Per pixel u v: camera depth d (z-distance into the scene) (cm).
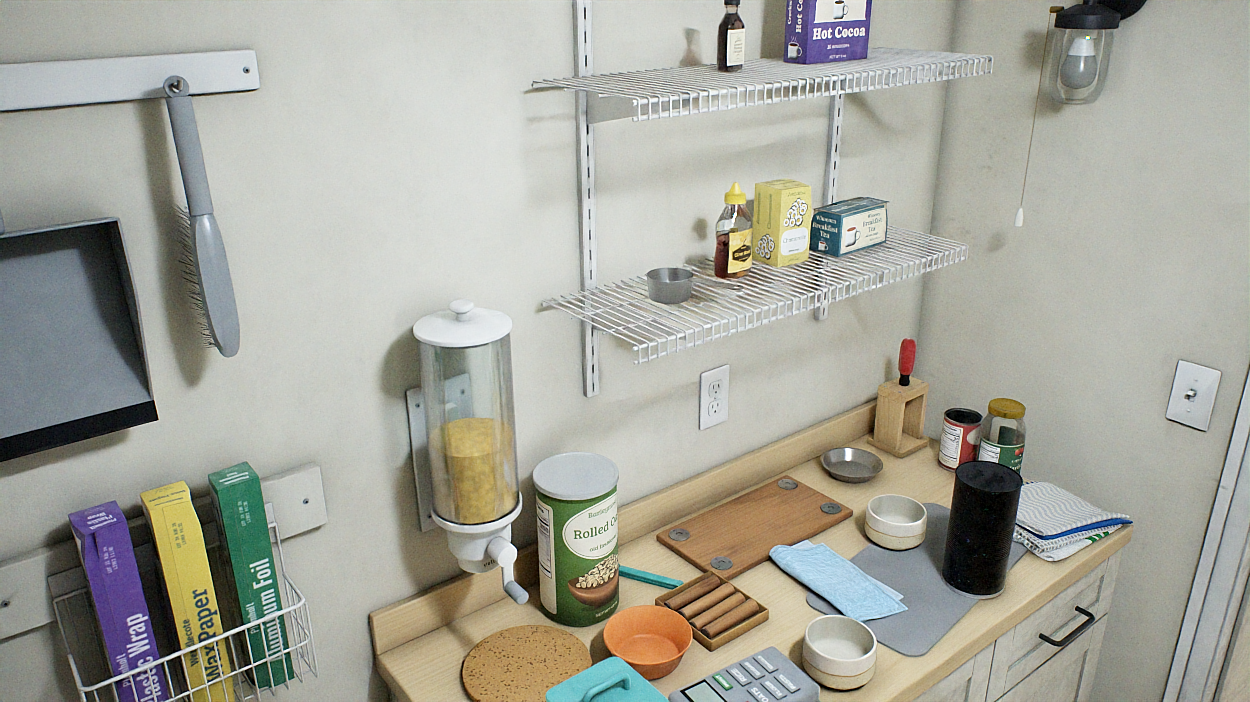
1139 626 185.7
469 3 123.0
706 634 144.6
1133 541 182.4
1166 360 169.3
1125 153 166.4
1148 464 176.5
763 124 162.3
